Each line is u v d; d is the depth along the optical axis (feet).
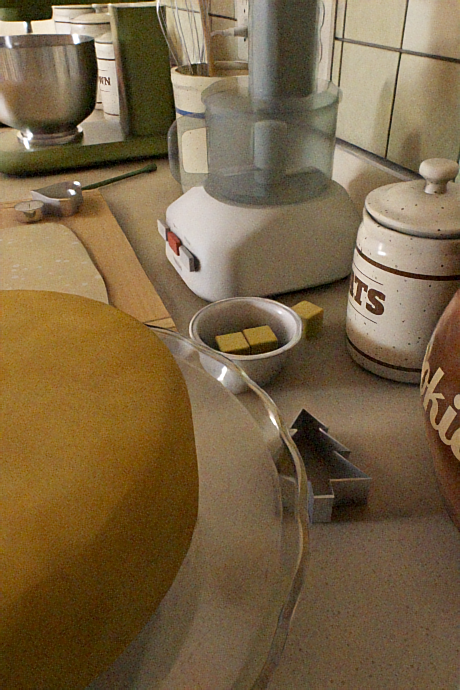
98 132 3.319
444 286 1.298
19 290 0.912
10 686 0.501
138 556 0.565
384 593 1.001
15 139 3.214
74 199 2.362
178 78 2.372
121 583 0.553
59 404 0.663
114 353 0.749
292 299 1.875
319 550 1.075
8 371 0.719
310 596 0.998
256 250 1.717
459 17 1.582
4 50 2.699
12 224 2.303
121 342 0.772
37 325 0.810
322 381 1.506
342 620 0.961
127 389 0.686
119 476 0.575
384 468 1.245
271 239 1.725
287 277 1.815
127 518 0.549
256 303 1.595
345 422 1.371
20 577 0.485
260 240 1.713
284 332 1.546
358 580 1.022
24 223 2.310
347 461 1.157
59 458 0.590
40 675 0.517
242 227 1.714
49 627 0.493
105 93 3.904
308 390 1.476
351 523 1.126
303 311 1.654
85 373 0.713
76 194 2.360
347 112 2.189
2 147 3.077
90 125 3.466
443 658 0.908
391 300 1.358
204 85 2.313
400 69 1.854
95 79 3.041
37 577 0.488
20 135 3.159
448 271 1.277
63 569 0.498
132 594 0.579
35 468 0.579
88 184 2.896
